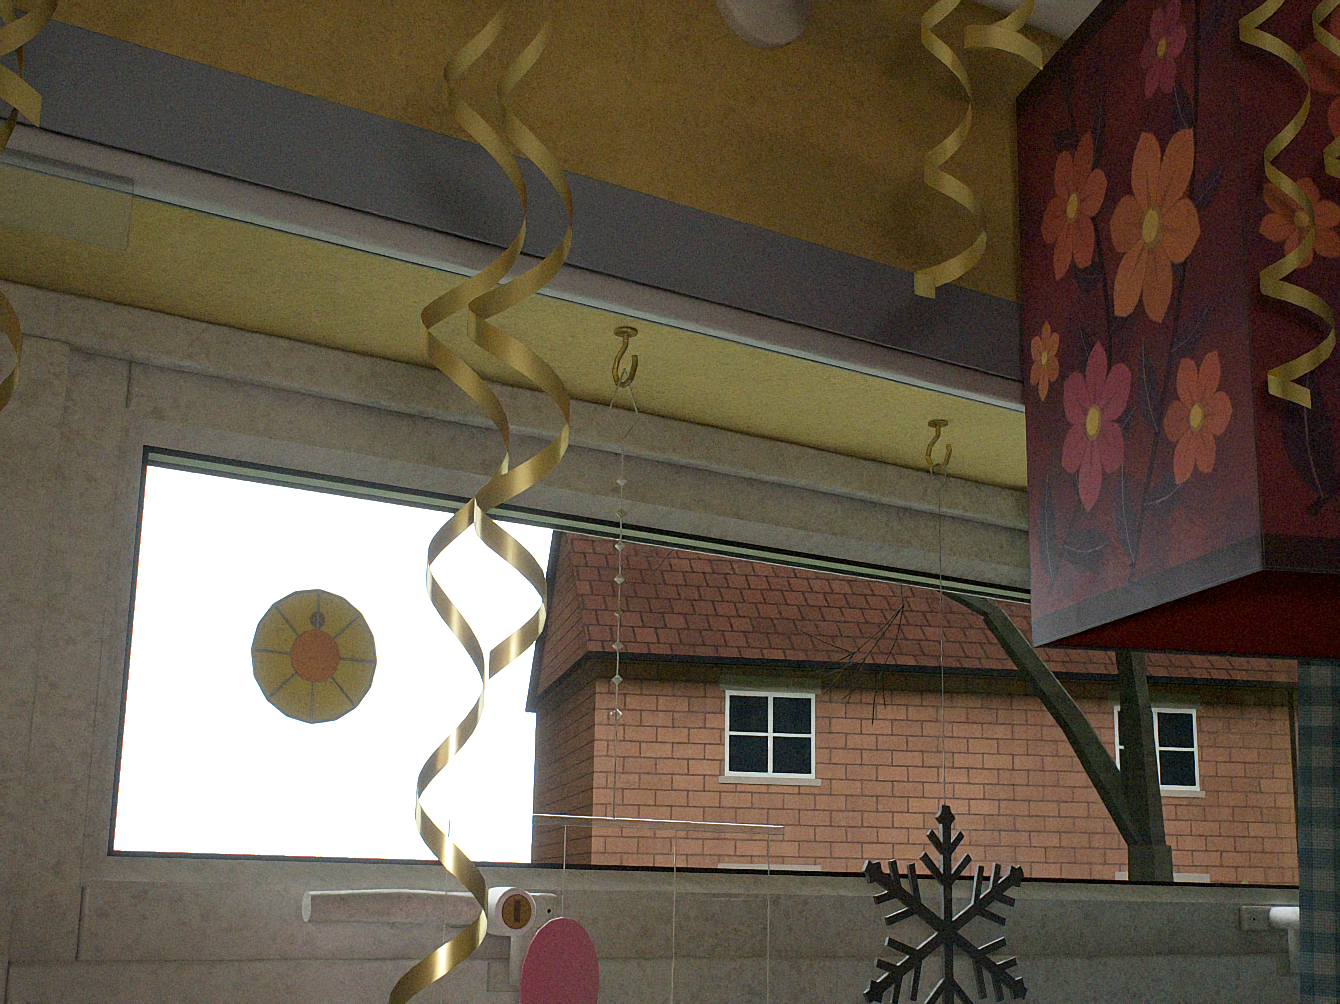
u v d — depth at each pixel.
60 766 0.785
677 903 0.966
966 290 0.878
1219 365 0.630
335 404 0.897
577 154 0.805
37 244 0.749
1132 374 0.699
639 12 0.842
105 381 0.828
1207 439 0.635
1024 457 1.077
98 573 0.810
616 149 0.819
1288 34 0.642
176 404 0.847
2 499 0.773
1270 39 0.535
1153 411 0.679
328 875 0.854
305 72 0.729
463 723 0.361
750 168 0.867
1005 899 0.965
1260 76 0.635
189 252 0.755
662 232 0.770
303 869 0.850
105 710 0.801
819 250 0.824
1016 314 0.897
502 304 0.366
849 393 0.948
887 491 1.090
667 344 0.869
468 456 0.938
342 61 0.741
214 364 0.843
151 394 0.841
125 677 0.819
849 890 1.041
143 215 0.714
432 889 0.880
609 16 0.831
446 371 0.362
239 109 0.660
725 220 0.793
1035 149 0.815
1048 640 0.765
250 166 0.658
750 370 0.910
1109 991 1.127
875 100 0.928
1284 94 0.635
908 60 0.949
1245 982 1.207
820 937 1.020
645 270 0.760
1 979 0.738
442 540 0.369
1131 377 0.700
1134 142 0.710
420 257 0.701
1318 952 0.883
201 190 0.648
